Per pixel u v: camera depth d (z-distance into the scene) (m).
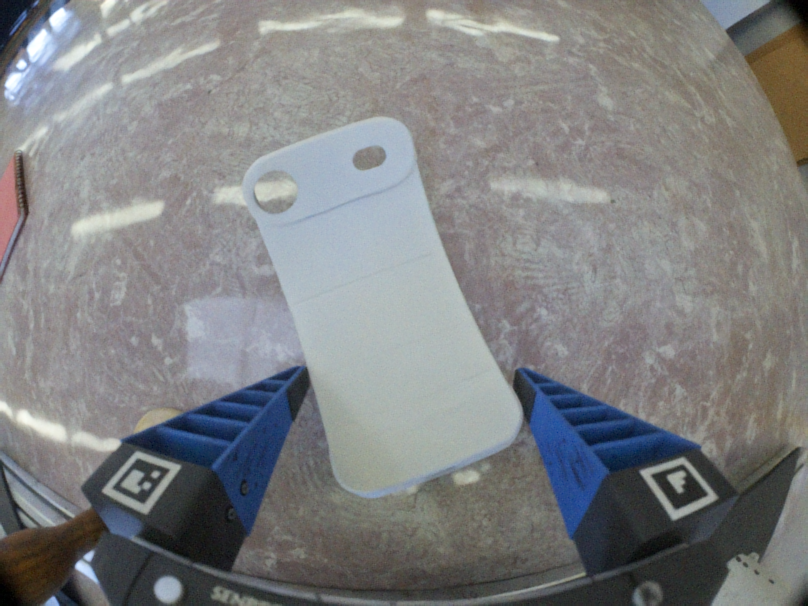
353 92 0.167
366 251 0.148
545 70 0.180
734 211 0.189
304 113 0.164
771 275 0.190
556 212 0.170
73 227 0.146
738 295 0.181
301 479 0.150
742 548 0.120
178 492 0.053
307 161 0.123
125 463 0.055
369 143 0.127
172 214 0.154
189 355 0.150
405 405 0.130
